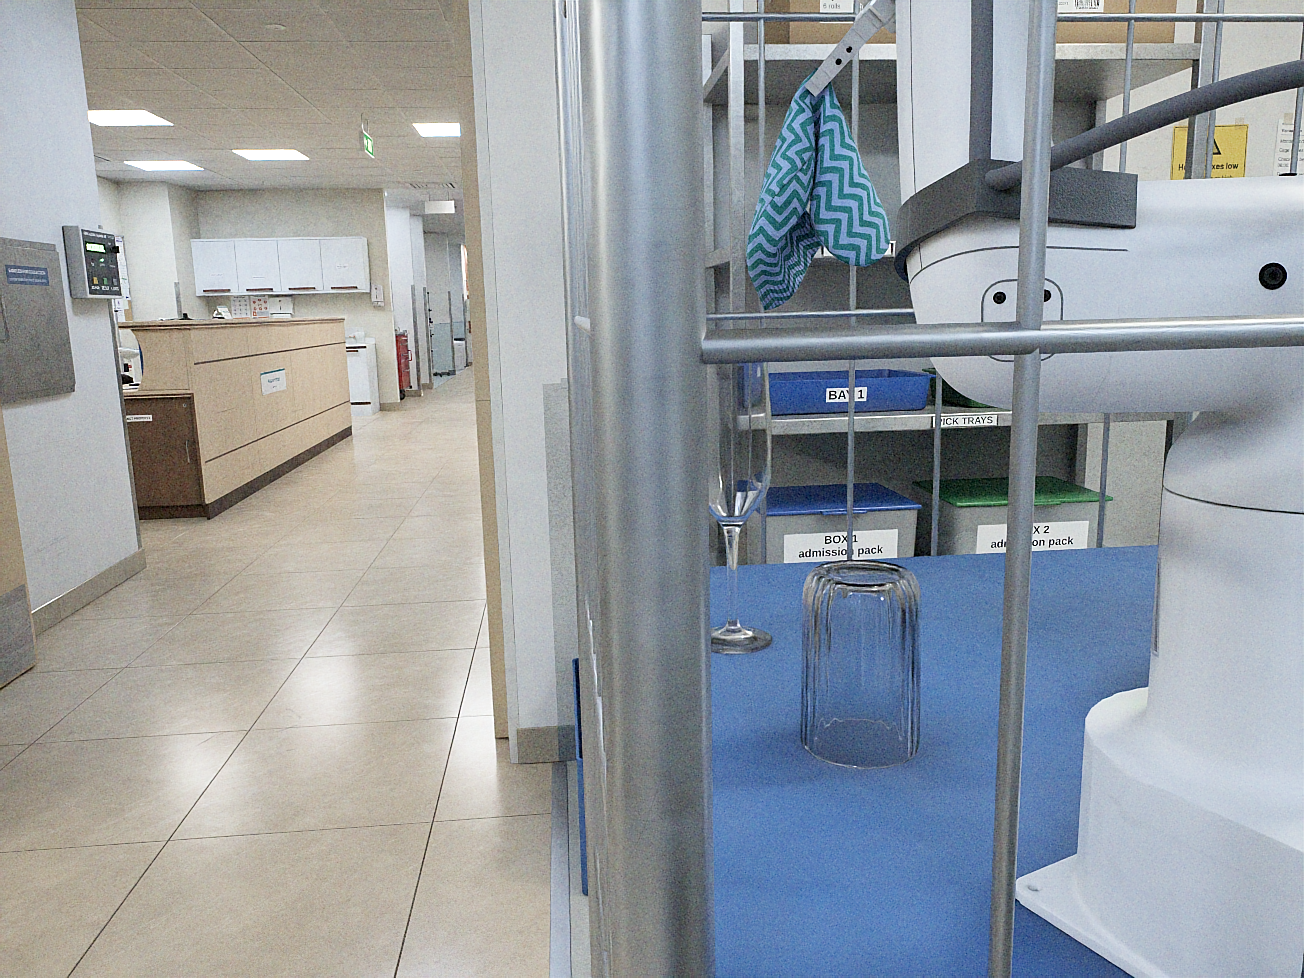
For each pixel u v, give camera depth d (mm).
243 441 6448
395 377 12166
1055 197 305
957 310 325
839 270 2414
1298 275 300
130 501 4578
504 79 2260
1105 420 952
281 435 7326
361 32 5292
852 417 926
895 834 454
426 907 1953
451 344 18887
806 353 209
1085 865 385
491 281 2339
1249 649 331
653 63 186
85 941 1873
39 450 3800
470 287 2482
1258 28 2405
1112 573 874
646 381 197
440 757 2613
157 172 10077
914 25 341
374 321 12021
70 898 2014
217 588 4313
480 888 2013
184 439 5733
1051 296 309
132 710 2982
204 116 7369
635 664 210
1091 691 613
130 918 1942
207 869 2108
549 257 2342
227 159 9371
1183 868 335
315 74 6181
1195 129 2003
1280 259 301
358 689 3104
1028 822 461
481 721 2837
